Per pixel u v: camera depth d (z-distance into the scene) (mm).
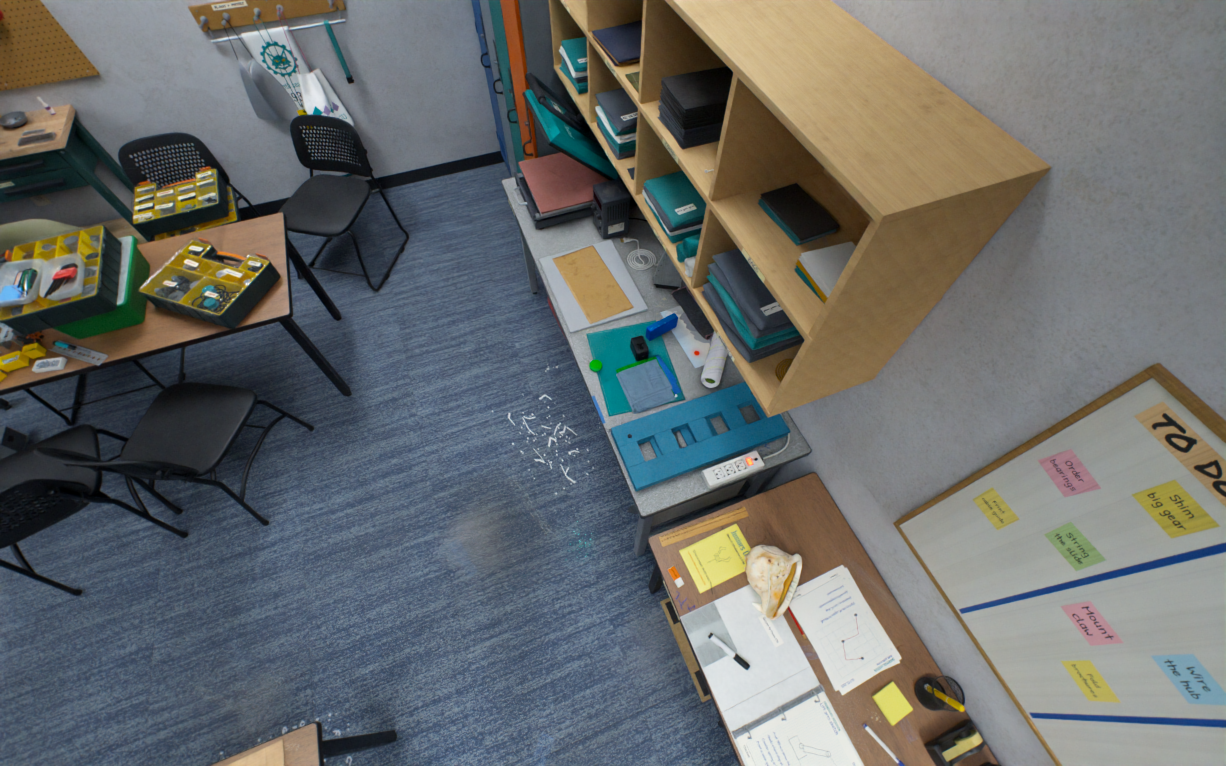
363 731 2008
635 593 2281
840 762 1368
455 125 3549
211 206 2716
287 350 2968
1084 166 789
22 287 1887
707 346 2021
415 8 2931
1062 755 1154
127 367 2900
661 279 2123
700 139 1364
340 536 2407
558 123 2078
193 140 2794
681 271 1560
